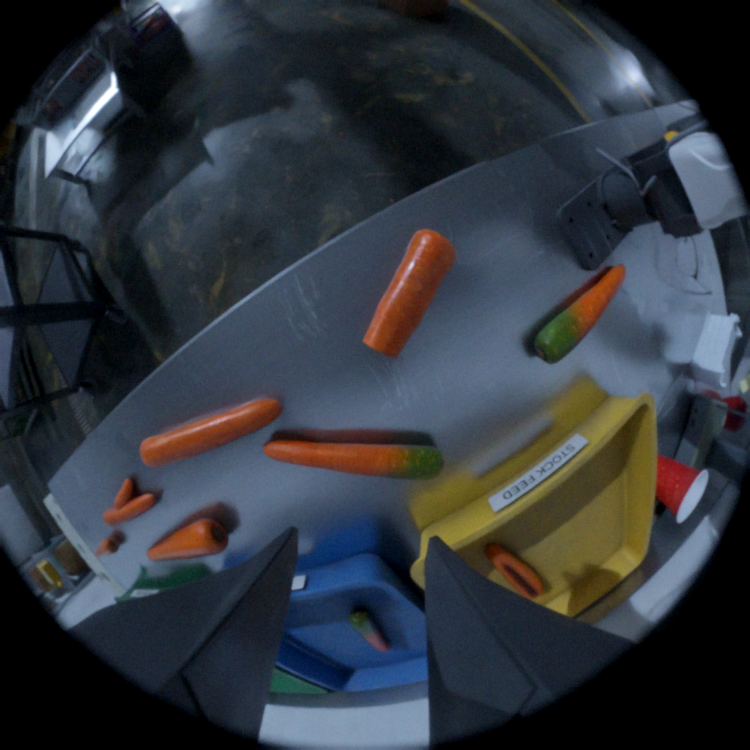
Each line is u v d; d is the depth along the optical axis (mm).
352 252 245
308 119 1046
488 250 241
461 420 257
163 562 300
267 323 254
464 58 967
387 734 151
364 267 246
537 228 236
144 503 264
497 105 999
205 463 272
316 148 1062
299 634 302
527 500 202
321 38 976
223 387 261
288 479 269
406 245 243
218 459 270
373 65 998
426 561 77
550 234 236
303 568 284
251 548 283
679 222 114
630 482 246
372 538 274
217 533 258
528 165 229
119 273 1143
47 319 654
